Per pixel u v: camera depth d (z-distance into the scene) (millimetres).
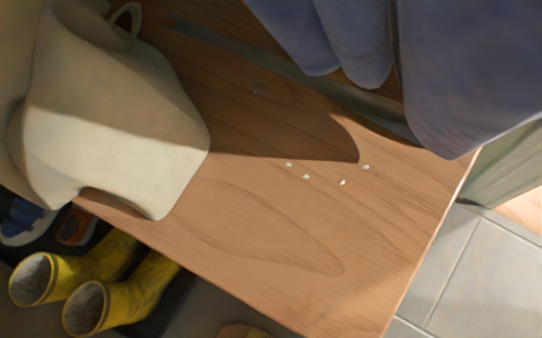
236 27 530
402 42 271
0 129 439
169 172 452
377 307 469
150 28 531
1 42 404
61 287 754
